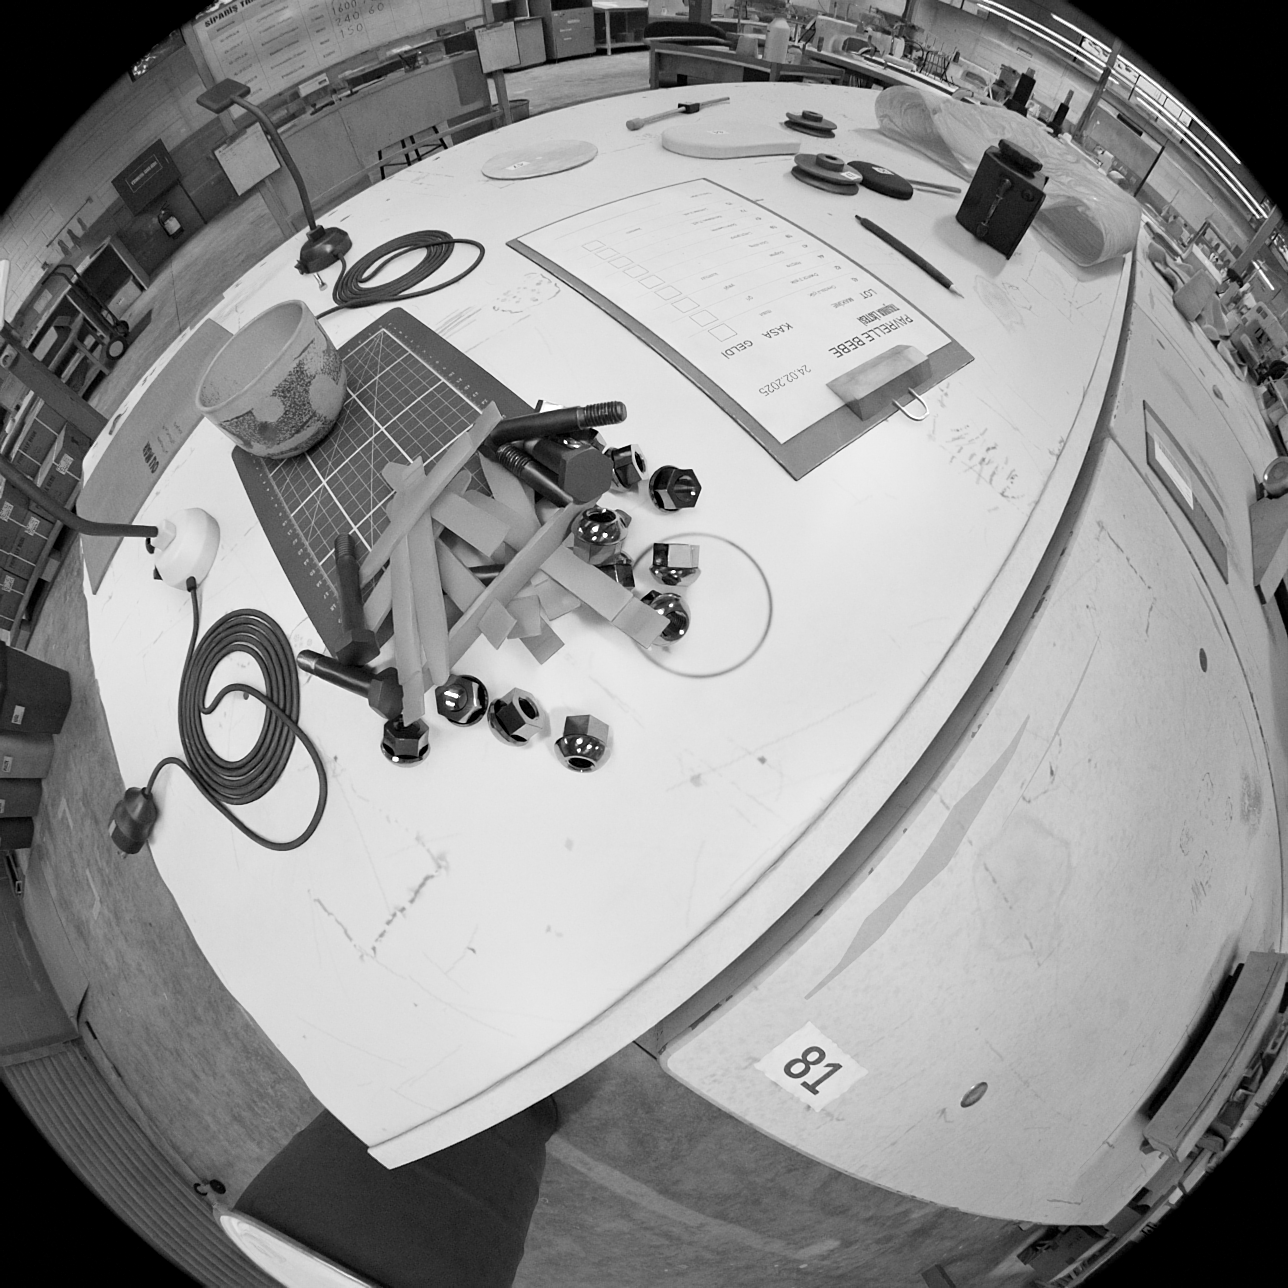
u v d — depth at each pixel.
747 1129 0.762
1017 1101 0.148
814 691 0.223
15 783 0.699
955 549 0.239
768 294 0.278
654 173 0.334
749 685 0.224
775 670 0.225
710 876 0.205
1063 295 0.320
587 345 0.270
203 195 1.673
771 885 0.198
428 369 0.265
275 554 0.238
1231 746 0.193
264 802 0.210
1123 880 0.181
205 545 0.230
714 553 0.238
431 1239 0.235
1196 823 0.182
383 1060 0.178
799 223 0.312
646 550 0.237
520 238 0.298
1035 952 0.176
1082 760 0.200
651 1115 0.780
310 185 1.067
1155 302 0.360
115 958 0.761
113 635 0.232
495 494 0.229
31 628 1.039
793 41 0.889
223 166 0.616
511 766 0.216
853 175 0.315
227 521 0.249
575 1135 0.762
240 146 0.593
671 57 0.724
